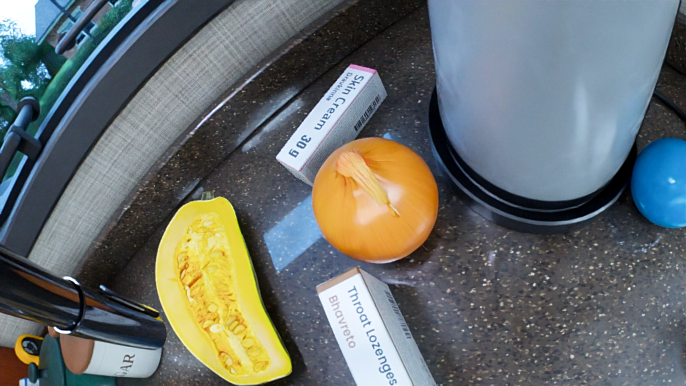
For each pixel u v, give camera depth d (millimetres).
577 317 157
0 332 261
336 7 298
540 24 81
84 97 208
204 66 275
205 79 285
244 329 210
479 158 178
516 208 191
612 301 149
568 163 133
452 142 205
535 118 119
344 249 187
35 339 269
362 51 336
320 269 245
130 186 306
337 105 261
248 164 325
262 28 282
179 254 233
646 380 113
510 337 172
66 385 207
